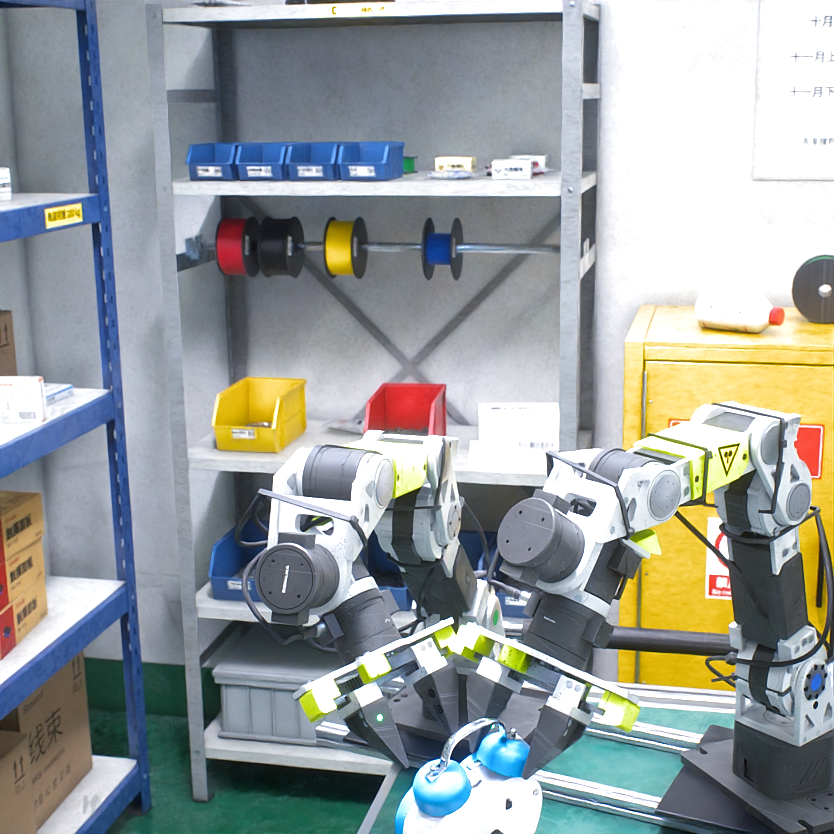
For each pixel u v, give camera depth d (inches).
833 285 109.49
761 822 51.61
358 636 44.27
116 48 127.01
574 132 103.88
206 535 137.02
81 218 107.04
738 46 115.13
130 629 118.80
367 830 53.38
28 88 129.84
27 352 135.21
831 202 116.48
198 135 127.29
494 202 122.76
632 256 121.22
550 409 118.40
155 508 137.55
